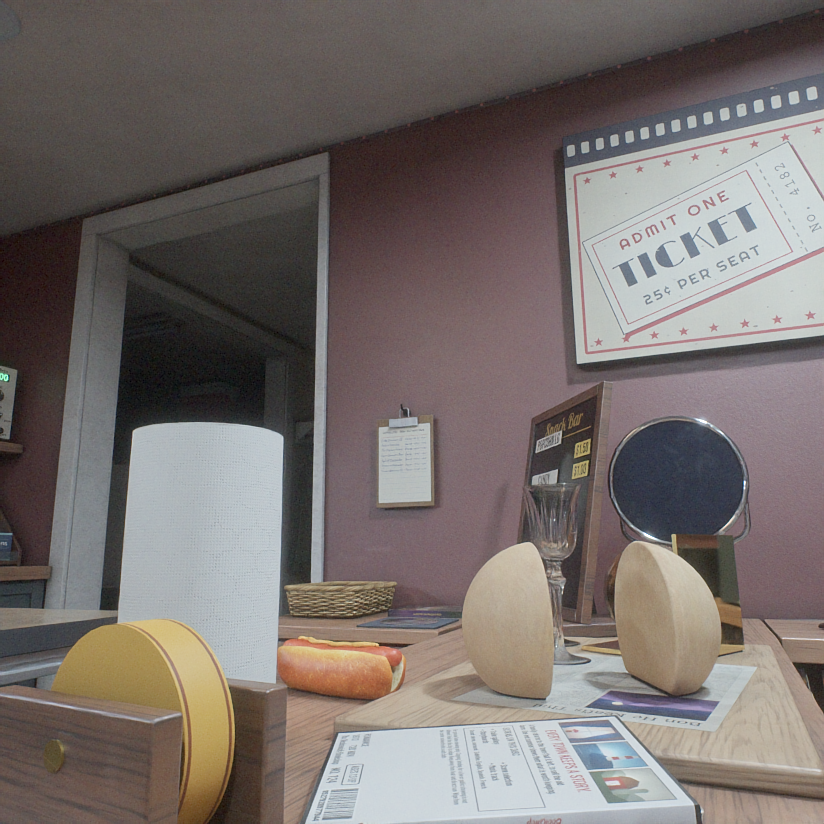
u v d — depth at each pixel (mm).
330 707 611
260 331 3528
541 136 1733
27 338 2386
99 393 2269
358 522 1733
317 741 502
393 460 1702
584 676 661
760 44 1555
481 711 523
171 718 234
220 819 275
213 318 3178
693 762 402
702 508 1092
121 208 2318
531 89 1766
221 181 2129
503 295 1692
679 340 1465
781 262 1413
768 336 1396
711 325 1445
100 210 2354
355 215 1920
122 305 2405
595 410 1193
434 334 1748
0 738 270
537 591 558
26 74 1692
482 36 1584
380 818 314
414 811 319
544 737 407
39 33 1560
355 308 1860
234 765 276
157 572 434
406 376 1757
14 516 2241
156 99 1791
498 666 561
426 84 1745
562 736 407
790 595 1328
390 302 1819
